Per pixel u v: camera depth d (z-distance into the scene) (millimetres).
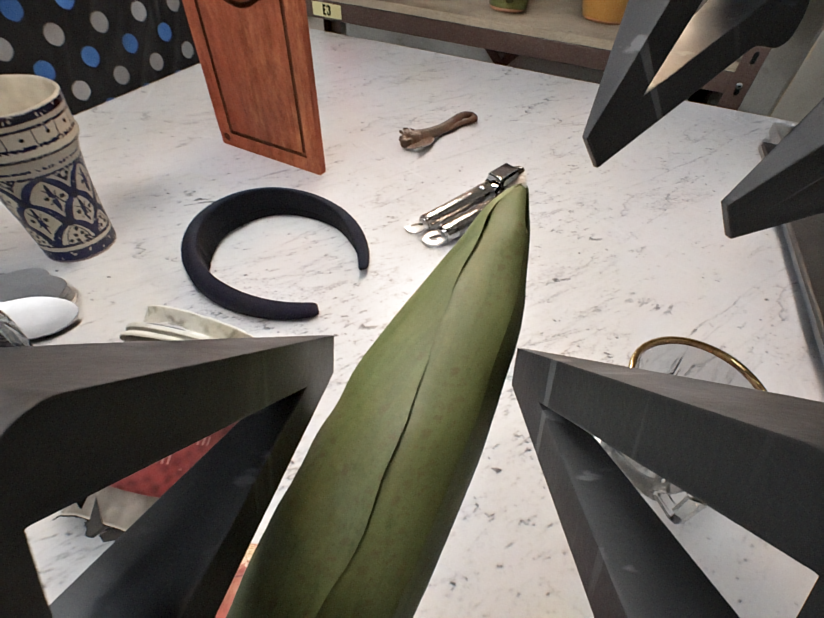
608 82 103
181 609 54
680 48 113
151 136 570
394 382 88
